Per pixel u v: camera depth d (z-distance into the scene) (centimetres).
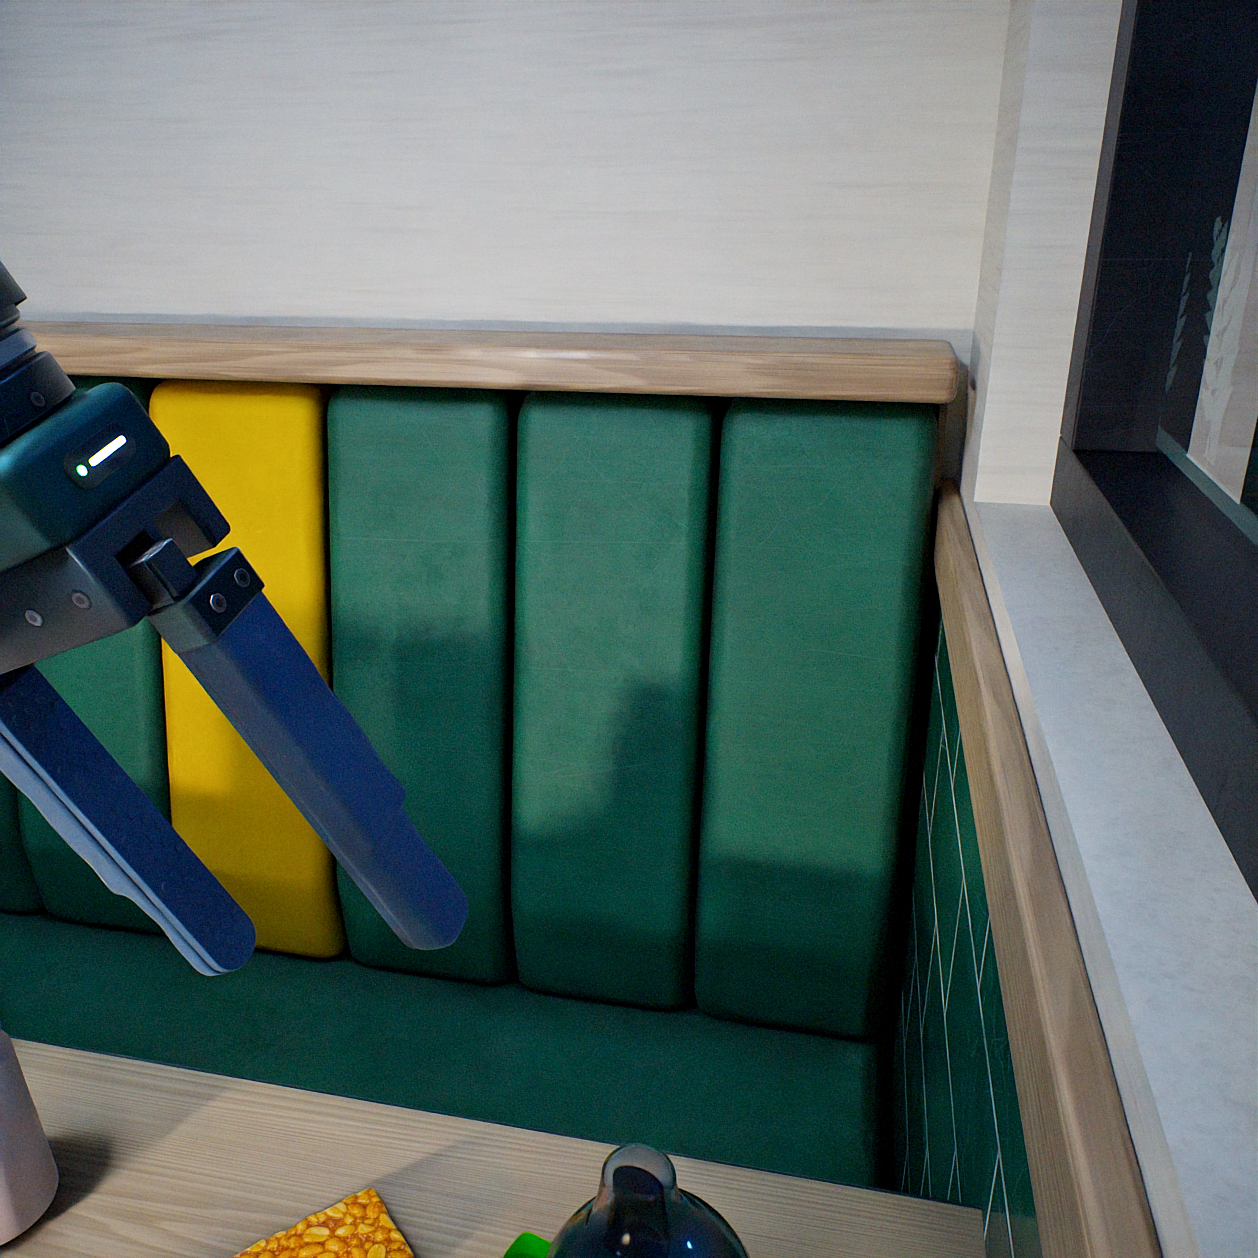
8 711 27.9
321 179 99.8
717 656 94.1
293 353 94.3
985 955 54.9
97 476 22.6
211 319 106.9
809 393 86.0
